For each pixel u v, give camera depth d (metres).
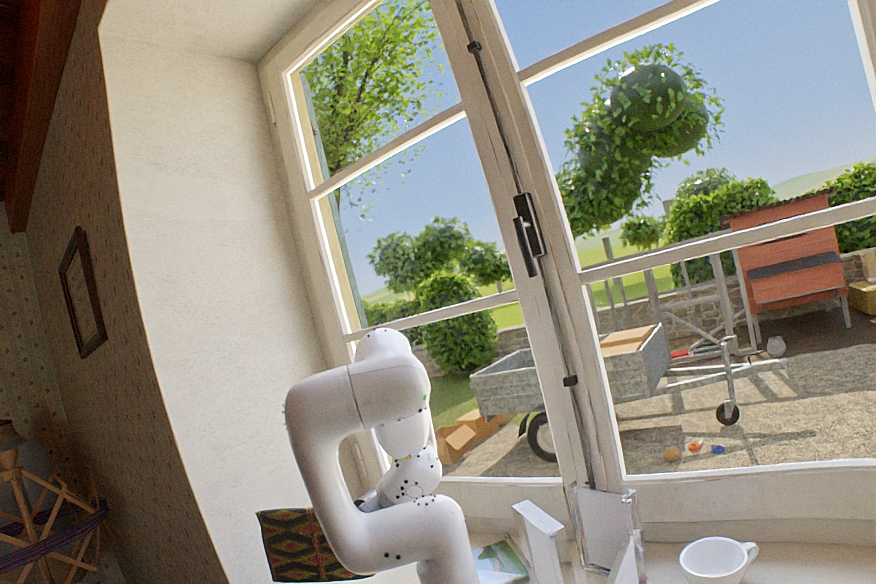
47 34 0.887
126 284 0.852
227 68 1.066
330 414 0.484
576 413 0.747
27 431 1.737
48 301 1.647
